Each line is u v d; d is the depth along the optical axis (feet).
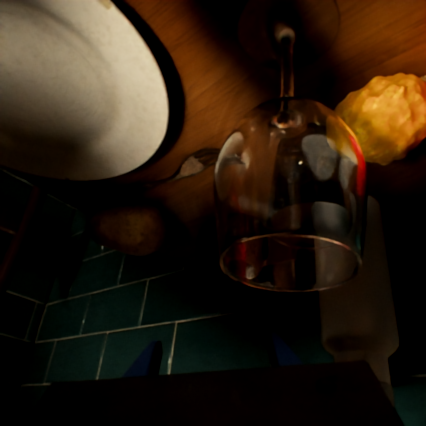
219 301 2.214
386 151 0.917
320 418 0.411
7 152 1.354
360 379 0.459
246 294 2.108
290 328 1.848
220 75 1.062
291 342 1.813
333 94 1.078
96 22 0.896
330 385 0.447
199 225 1.777
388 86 0.900
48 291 3.594
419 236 1.650
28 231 2.654
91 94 1.121
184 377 0.497
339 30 0.918
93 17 0.885
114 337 2.676
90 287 3.166
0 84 1.123
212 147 1.315
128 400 0.468
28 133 1.295
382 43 0.935
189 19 0.933
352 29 0.913
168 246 1.994
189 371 2.127
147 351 0.695
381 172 1.337
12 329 3.266
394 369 1.489
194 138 1.286
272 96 1.105
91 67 1.039
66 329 3.118
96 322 2.892
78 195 1.661
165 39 0.985
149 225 1.542
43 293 3.549
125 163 1.331
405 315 1.548
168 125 1.246
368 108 0.904
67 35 0.963
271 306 1.979
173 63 1.044
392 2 0.852
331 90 1.067
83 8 0.869
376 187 1.410
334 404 0.427
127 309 2.721
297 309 1.869
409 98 0.893
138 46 0.932
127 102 1.107
